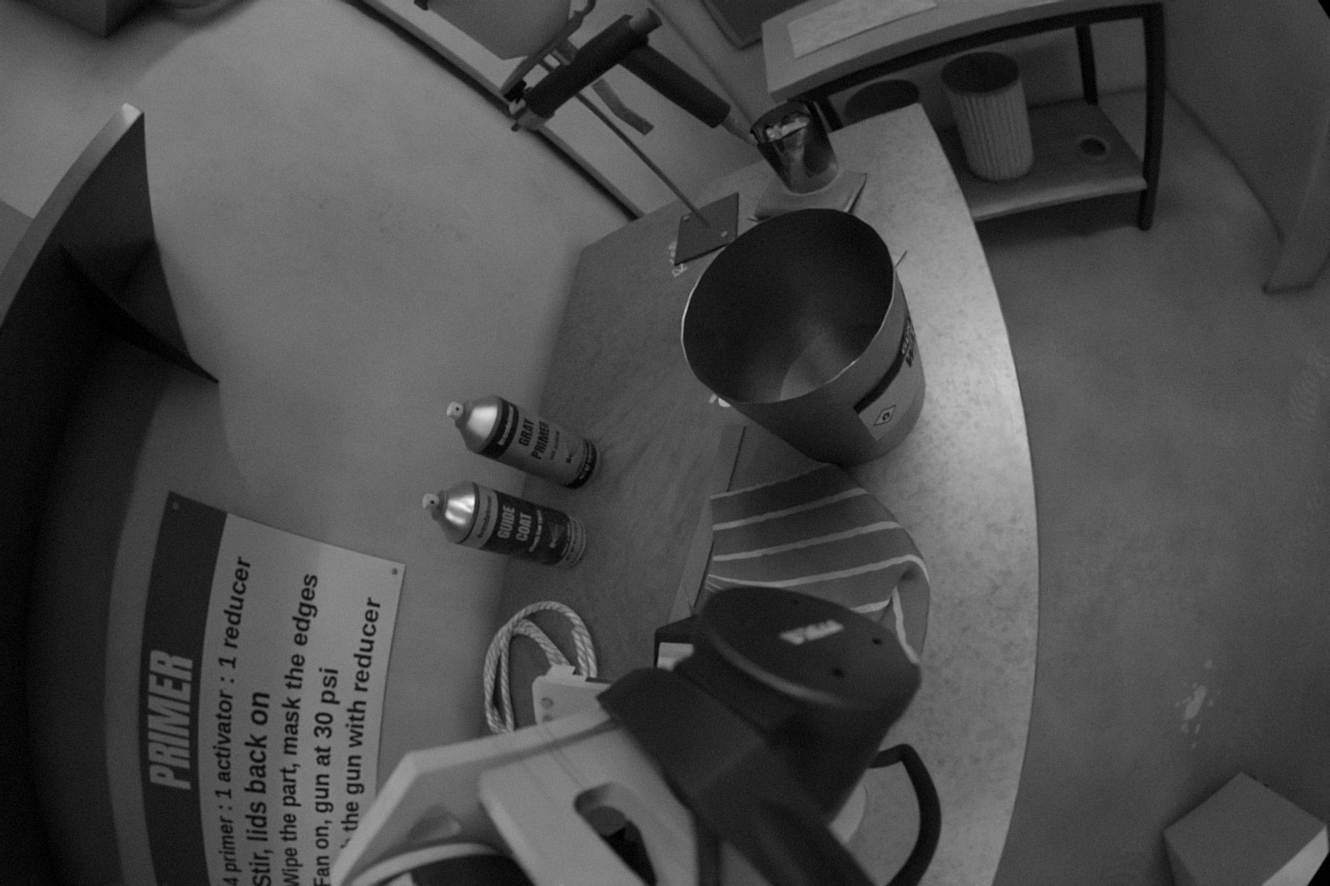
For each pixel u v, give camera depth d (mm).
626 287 674
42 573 168
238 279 376
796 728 75
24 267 94
